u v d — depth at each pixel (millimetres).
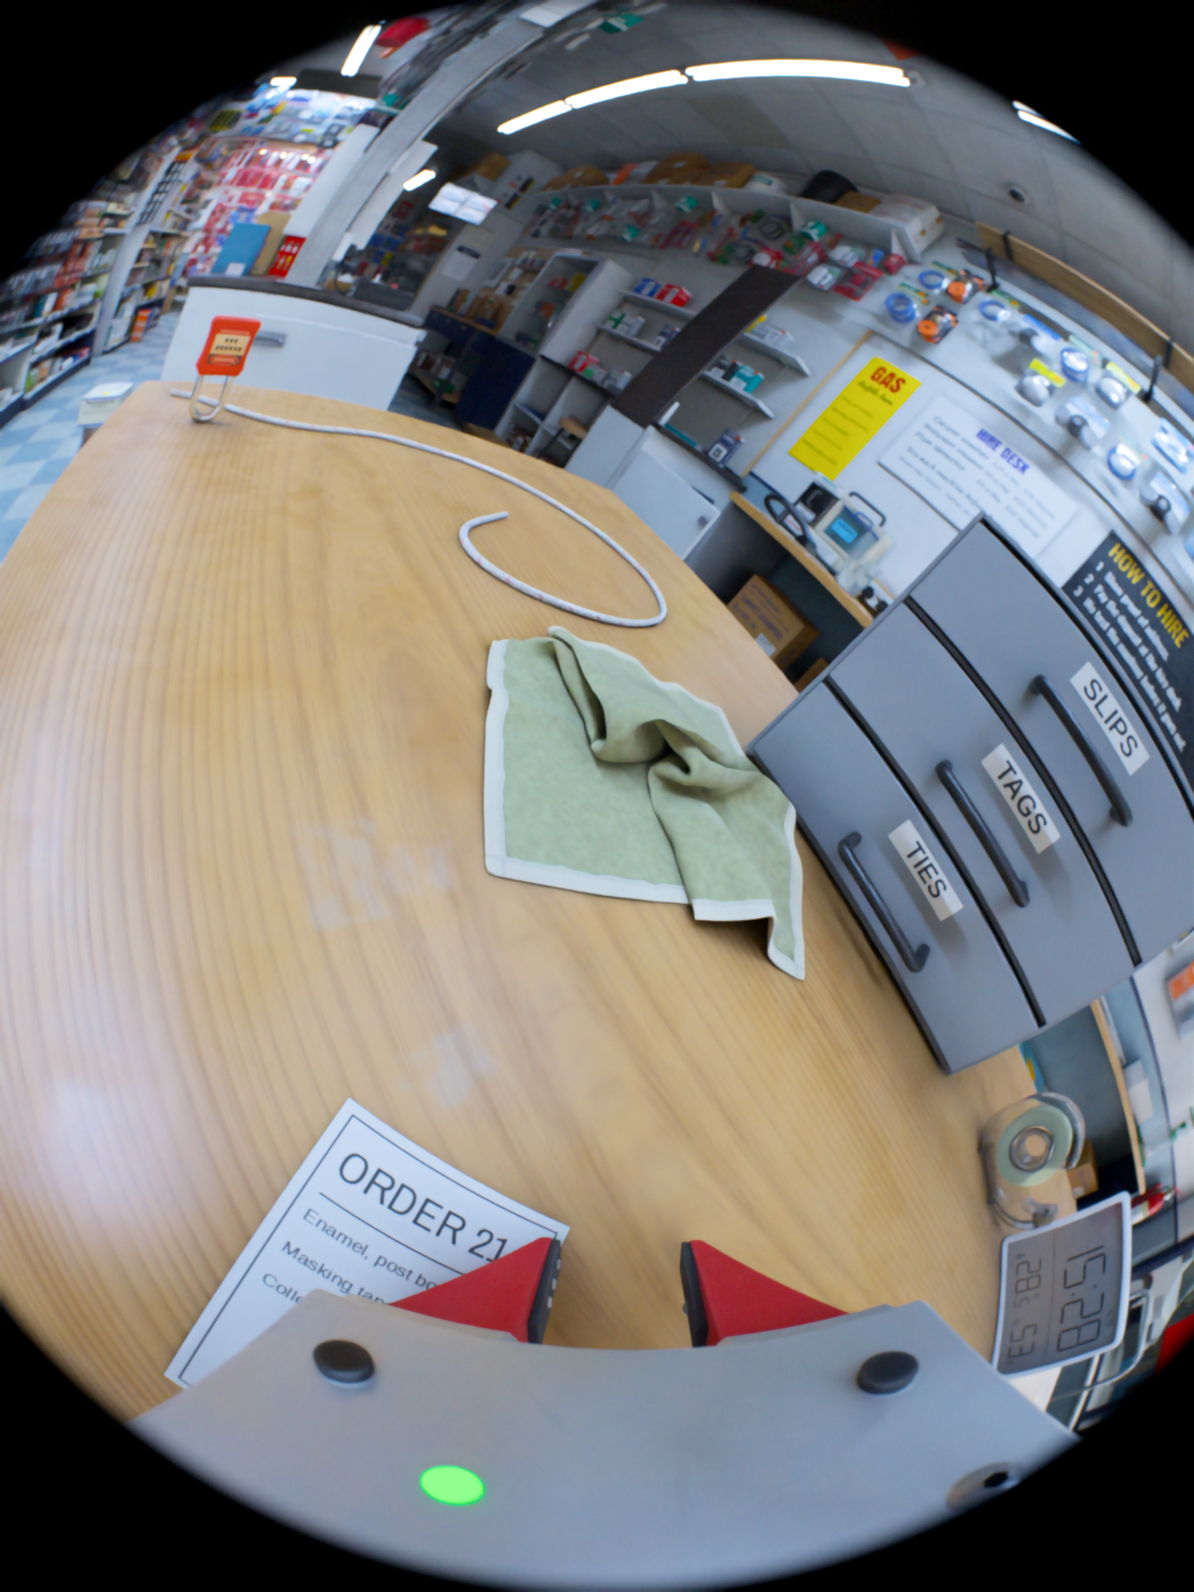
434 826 153
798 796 294
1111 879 163
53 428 728
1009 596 190
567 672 235
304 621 168
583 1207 102
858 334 1504
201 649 131
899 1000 256
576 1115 120
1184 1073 799
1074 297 605
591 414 2665
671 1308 89
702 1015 168
